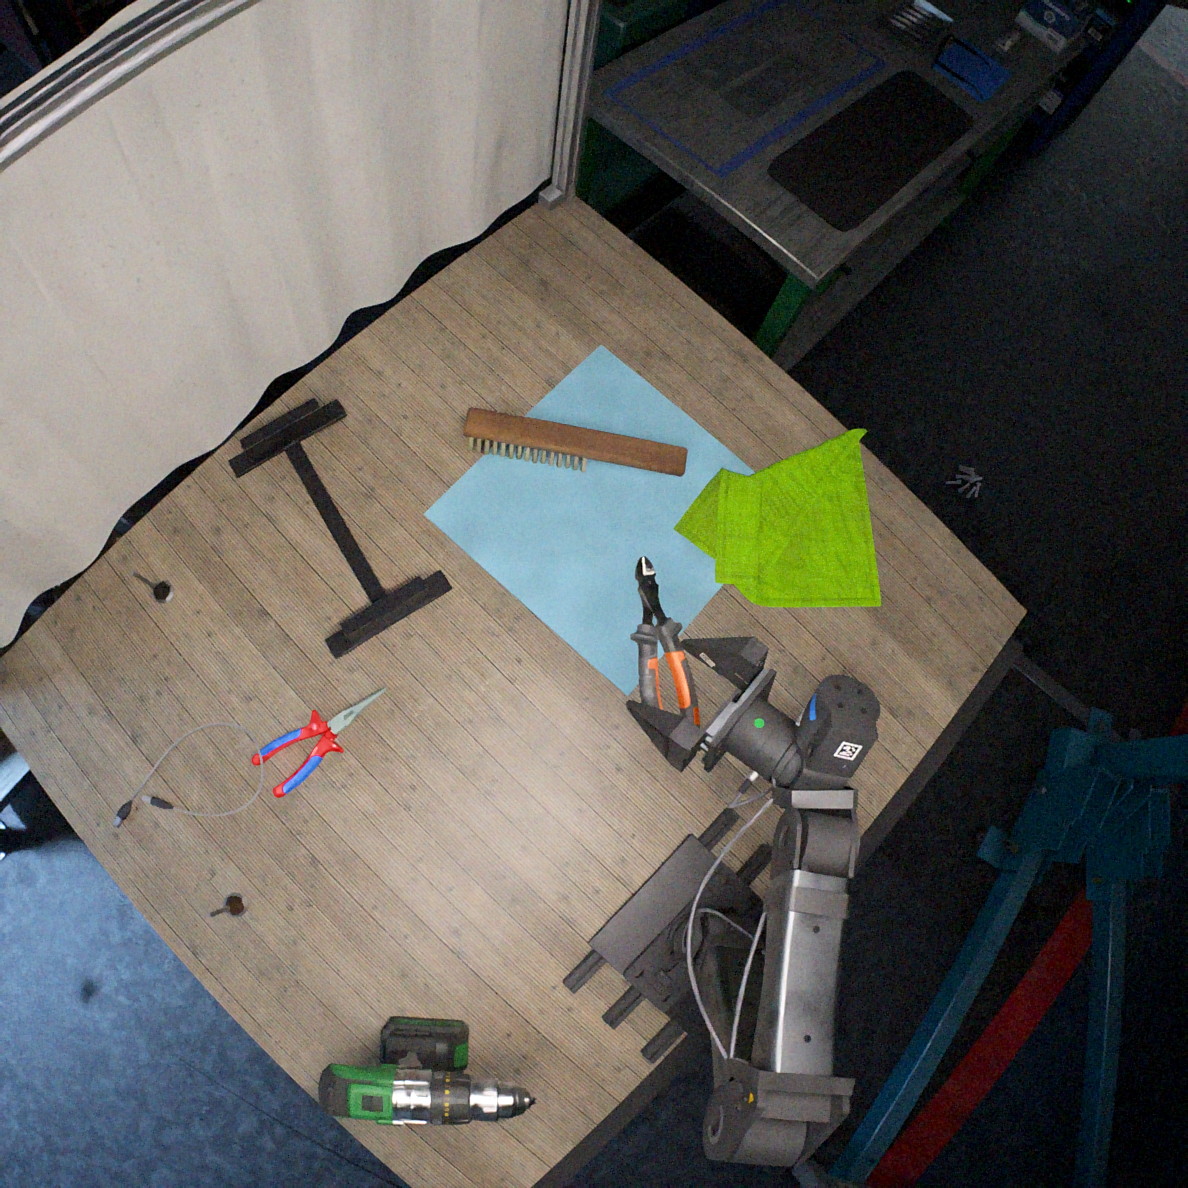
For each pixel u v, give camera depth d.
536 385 1.132
